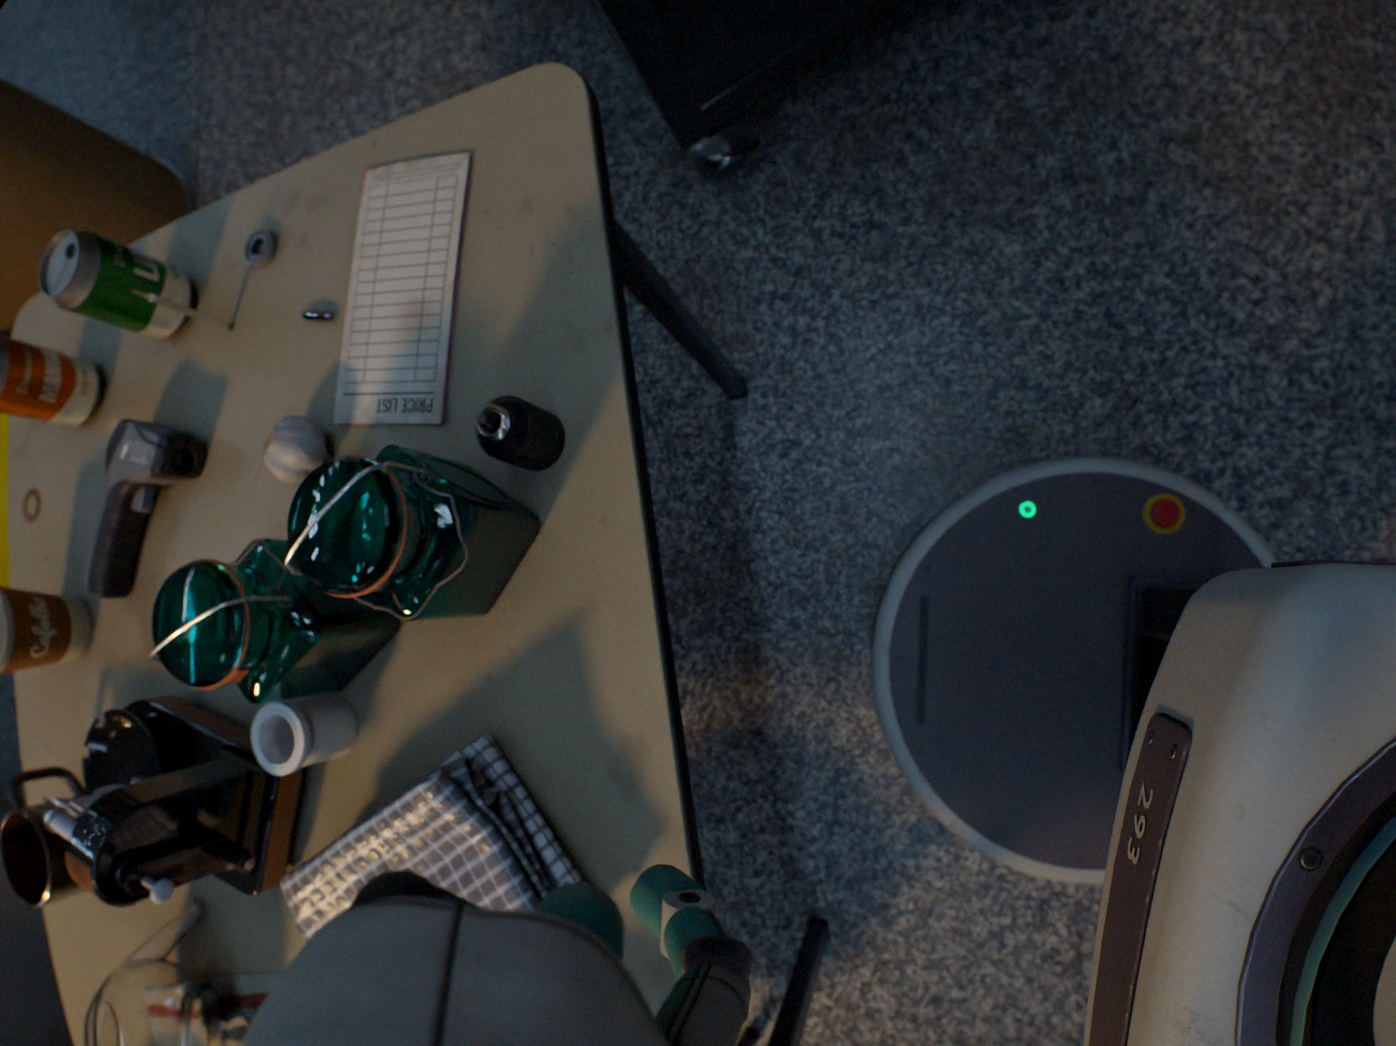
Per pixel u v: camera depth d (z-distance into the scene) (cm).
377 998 9.0
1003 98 116.3
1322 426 100.5
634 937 47.6
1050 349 112.1
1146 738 21.2
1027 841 86.6
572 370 51.6
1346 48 100.9
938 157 118.7
